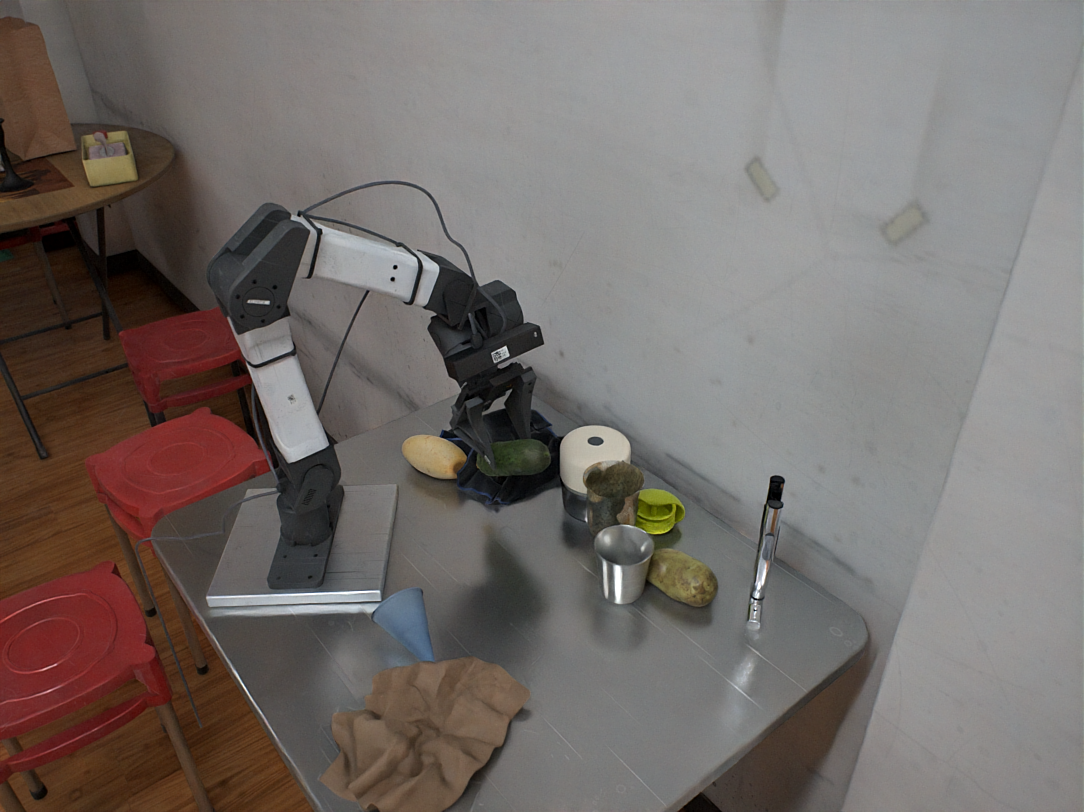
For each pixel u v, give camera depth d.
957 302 0.857
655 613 1.081
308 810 1.671
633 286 1.237
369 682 1.001
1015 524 0.727
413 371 1.939
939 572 0.806
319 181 1.972
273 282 0.938
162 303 3.512
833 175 0.916
